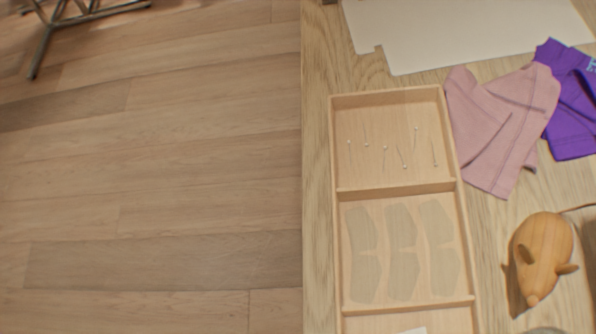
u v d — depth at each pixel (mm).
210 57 1954
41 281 1567
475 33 577
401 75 564
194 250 1524
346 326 425
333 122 522
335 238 443
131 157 1767
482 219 457
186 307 1430
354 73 579
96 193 1715
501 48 557
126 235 1599
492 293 418
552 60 527
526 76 486
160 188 1671
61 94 2041
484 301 416
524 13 581
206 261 1497
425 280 432
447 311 414
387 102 533
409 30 598
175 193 1648
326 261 467
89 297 1503
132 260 1546
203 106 1824
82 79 2059
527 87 490
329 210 494
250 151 1678
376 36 602
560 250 371
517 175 464
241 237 1518
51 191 1764
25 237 1678
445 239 448
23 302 1535
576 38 545
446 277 429
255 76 1851
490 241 444
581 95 487
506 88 508
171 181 1677
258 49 1924
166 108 1857
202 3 2154
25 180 1824
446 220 457
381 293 435
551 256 365
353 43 603
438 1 616
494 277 425
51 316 1489
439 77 553
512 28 571
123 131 1842
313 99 570
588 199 442
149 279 1500
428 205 469
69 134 1899
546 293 351
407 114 528
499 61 549
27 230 1692
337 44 608
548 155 476
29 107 2050
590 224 428
